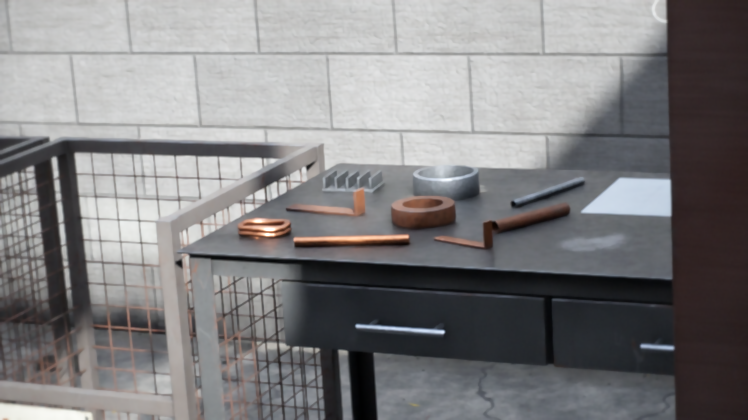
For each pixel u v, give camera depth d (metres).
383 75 4.664
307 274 2.820
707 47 1.048
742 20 1.036
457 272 2.713
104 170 5.092
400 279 2.755
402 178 3.301
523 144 4.554
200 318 2.918
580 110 4.469
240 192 3.162
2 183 5.250
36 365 4.946
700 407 1.108
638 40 4.363
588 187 3.136
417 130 4.664
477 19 4.518
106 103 5.032
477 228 2.906
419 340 2.764
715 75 1.051
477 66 4.551
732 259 1.075
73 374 3.850
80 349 3.788
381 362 4.784
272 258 2.816
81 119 5.080
